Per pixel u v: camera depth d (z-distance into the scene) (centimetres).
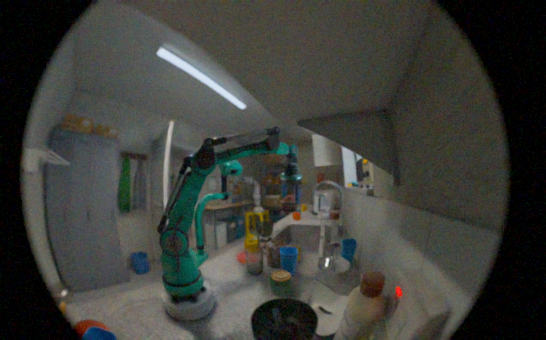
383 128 19.7
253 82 16.3
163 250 22.2
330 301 24.9
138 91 116.8
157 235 150.8
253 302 28.1
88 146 67.0
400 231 15.1
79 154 57.4
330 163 140.6
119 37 36.5
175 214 25.3
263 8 6.0
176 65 100.0
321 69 13.2
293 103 21.6
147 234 156.8
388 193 23.0
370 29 5.9
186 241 25.1
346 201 101.5
